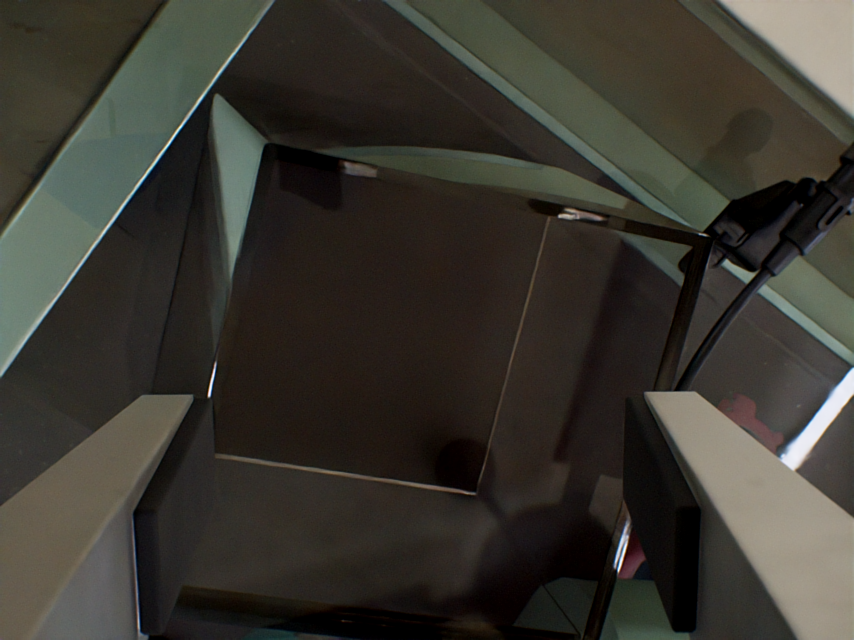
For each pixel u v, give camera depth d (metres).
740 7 0.312
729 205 0.321
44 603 0.094
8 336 0.304
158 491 0.122
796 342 0.545
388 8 0.479
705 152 0.502
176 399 0.147
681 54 0.383
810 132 0.366
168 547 0.123
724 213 0.321
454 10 0.522
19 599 0.094
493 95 0.494
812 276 0.582
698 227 0.565
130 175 0.301
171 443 0.135
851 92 0.322
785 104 0.356
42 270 0.302
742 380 0.571
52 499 0.115
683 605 0.120
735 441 0.130
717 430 0.134
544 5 0.450
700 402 0.144
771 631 0.094
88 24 0.292
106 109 0.297
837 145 0.359
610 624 0.294
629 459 0.145
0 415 0.507
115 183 0.301
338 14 0.499
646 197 0.520
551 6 0.444
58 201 0.299
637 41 0.405
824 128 0.352
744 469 0.122
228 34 0.298
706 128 0.458
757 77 0.350
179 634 0.543
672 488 0.122
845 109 0.324
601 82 0.513
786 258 0.296
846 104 0.323
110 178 0.300
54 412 0.491
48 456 0.515
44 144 0.296
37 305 0.303
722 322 0.296
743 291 0.298
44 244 0.301
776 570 0.098
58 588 0.096
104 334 0.508
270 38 0.496
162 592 0.120
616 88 0.503
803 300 0.584
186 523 0.133
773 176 0.457
